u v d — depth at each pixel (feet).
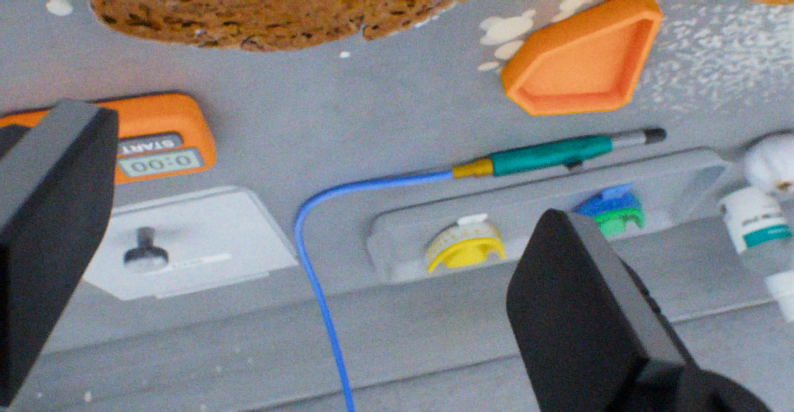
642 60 1.145
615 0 1.047
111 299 1.894
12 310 0.212
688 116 1.516
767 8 1.168
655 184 1.871
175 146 1.075
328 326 1.792
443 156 1.460
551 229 0.341
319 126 1.241
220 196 1.389
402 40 1.050
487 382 2.204
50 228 0.234
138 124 1.020
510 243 2.085
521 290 0.361
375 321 2.235
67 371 2.234
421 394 2.202
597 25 1.046
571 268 0.312
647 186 1.874
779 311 2.234
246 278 1.878
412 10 0.907
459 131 1.367
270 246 1.704
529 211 1.874
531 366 0.331
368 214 1.683
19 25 0.863
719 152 1.760
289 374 2.185
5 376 0.223
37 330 0.245
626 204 1.824
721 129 1.621
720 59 1.303
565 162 1.483
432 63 1.124
